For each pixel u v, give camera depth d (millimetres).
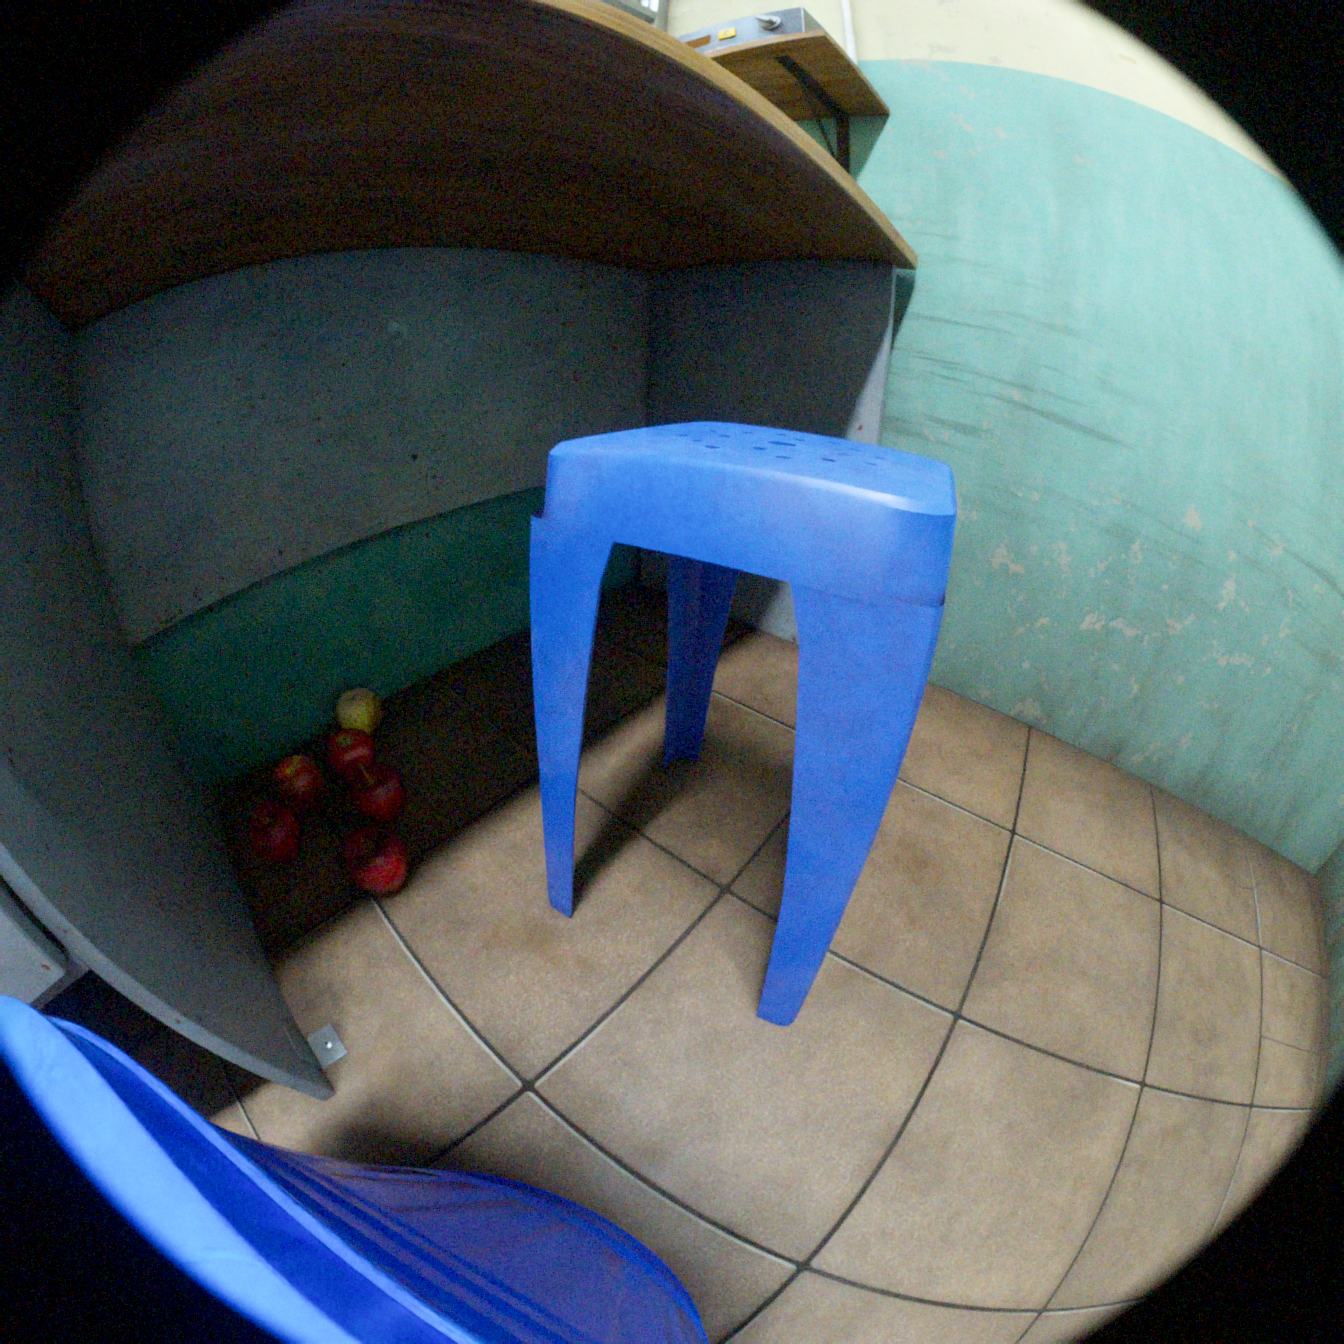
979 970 398
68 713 147
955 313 540
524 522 871
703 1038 364
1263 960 236
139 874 178
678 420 898
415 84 96
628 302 762
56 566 151
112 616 289
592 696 798
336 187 194
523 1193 186
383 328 467
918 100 315
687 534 218
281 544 488
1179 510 435
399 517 625
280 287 319
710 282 705
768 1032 368
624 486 224
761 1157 261
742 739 722
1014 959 400
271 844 423
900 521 171
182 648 429
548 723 332
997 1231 139
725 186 336
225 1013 185
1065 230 339
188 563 381
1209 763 503
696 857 545
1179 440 390
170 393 270
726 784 645
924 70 255
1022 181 327
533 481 796
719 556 215
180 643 425
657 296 780
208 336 276
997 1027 337
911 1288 112
